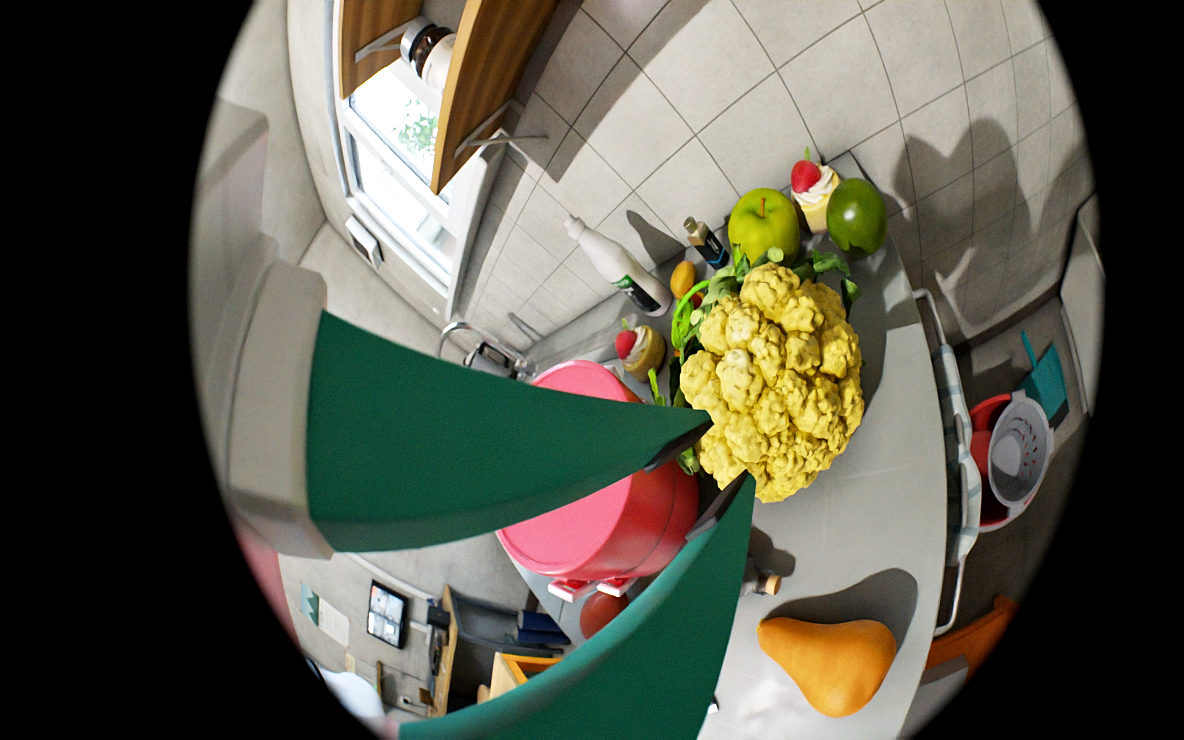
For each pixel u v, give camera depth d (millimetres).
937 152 246
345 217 919
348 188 781
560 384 234
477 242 724
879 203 199
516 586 1335
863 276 237
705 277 462
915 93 215
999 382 331
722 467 147
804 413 129
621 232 570
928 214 319
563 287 769
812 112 308
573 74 357
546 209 572
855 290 178
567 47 327
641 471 163
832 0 196
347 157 643
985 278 316
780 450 135
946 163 246
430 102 444
